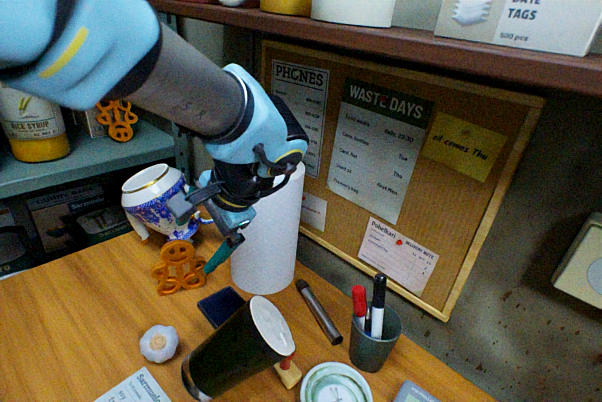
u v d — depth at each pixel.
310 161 0.601
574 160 0.356
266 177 0.370
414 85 0.434
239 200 0.394
